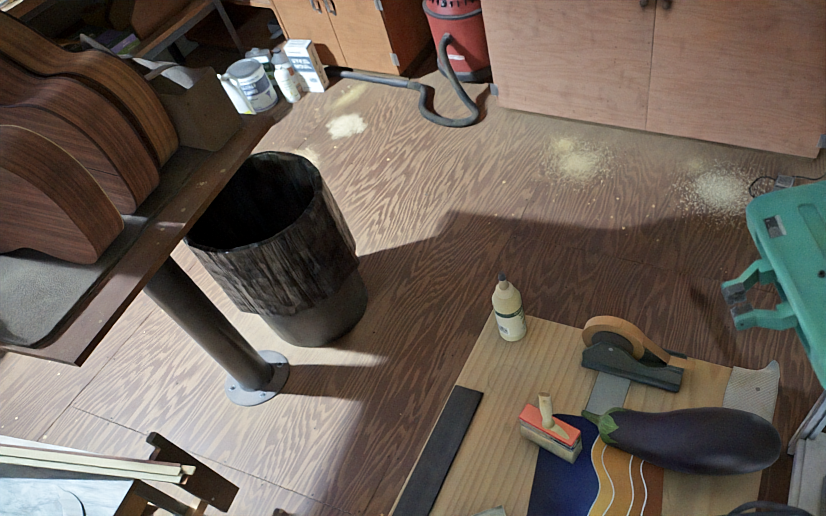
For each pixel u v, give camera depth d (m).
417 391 1.994
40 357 1.181
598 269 2.239
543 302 2.169
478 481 0.965
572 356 1.088
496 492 0.952
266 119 1.571
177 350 2.171
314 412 1.978
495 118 2.822
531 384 1.061
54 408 2.066
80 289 1.248
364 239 2.424
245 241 2.039
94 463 1.383
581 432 0.998
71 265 1.292
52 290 1.253
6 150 1.063
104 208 1.219
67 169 1.124
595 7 2.210
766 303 2.092
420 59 3.108
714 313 2.084
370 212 2.514
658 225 2.345
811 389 1.889
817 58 2.076
